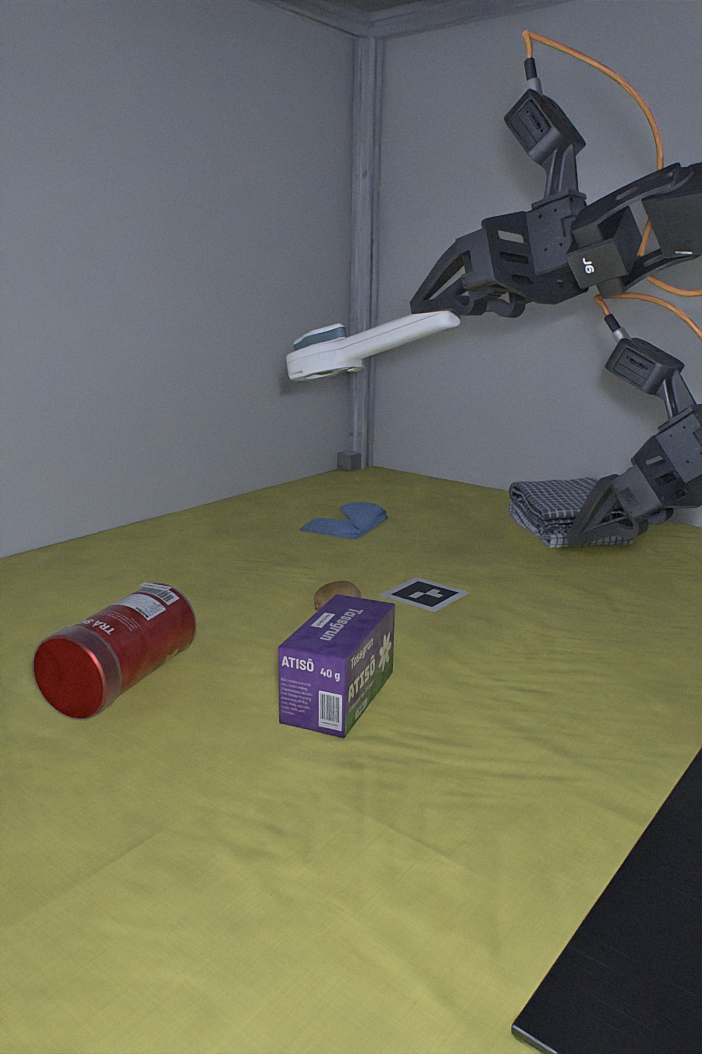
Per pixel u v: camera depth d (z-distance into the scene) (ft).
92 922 1.641
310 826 1.938
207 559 3.768
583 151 4.314
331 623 2.463
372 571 3.640
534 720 2.419
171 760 2.196
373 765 2.185
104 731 2.332
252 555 3.830
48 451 3.830
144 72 3.834
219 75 4.176
